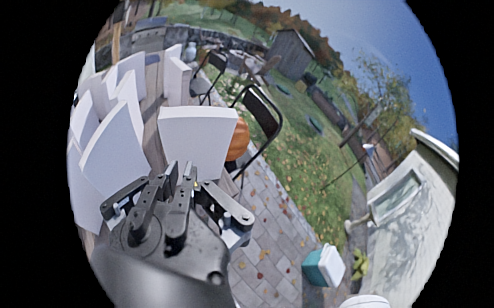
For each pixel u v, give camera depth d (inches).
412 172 50.00
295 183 60.42
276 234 40.30
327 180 78.90
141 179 2.35
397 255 23.28
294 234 43.48
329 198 68.68
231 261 28.20
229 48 152.56
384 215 65.55
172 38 46.83
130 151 4.62
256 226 38.81
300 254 39.03
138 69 6.96
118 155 3.27
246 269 28.52
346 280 36.67
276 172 58.08
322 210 59.34
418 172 37.03
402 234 30.03
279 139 74.96
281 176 58.25
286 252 37.47
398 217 44.81
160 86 14.02
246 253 31.76
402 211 43.07
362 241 62.72
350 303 2.08
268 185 51.41
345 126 225.24
